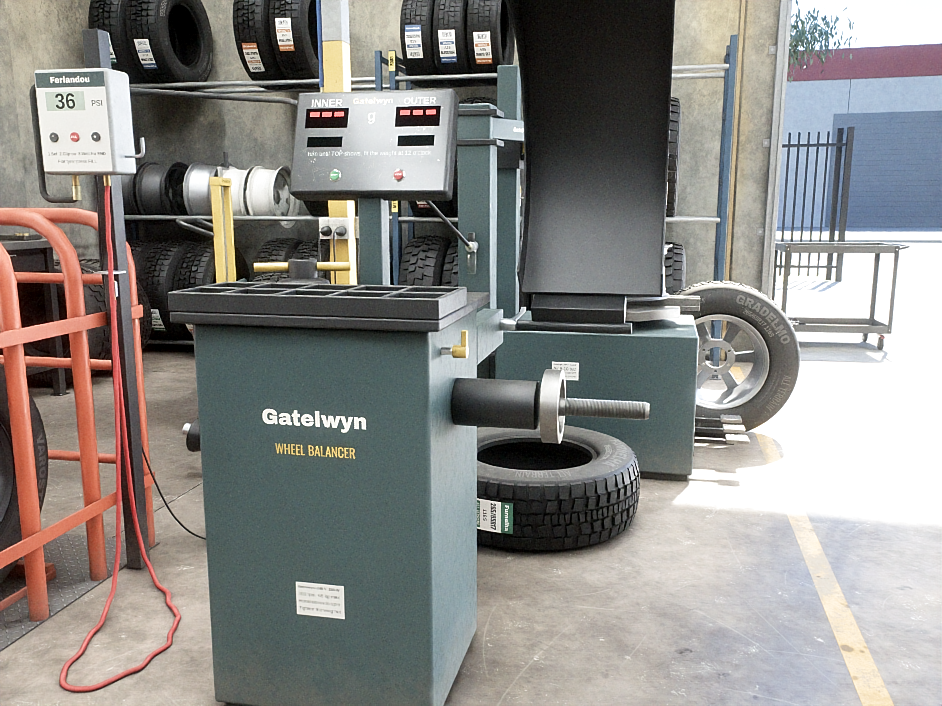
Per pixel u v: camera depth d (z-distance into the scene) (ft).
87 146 7.585
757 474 11.647
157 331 20.323
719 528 9.741
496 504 8.902
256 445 5.822
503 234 13.510
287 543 5.906
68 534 9.581
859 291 34.462
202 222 14.184
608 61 7.480
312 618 5.969
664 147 7.769
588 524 8.973
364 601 5.853
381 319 5.353
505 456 11.244
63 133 7.614
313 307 5.438
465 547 6.720
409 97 6.535
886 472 11.747
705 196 19.208
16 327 7.179
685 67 16.847
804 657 7.026
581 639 7.292
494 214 12.322
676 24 18.704
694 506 10.433
